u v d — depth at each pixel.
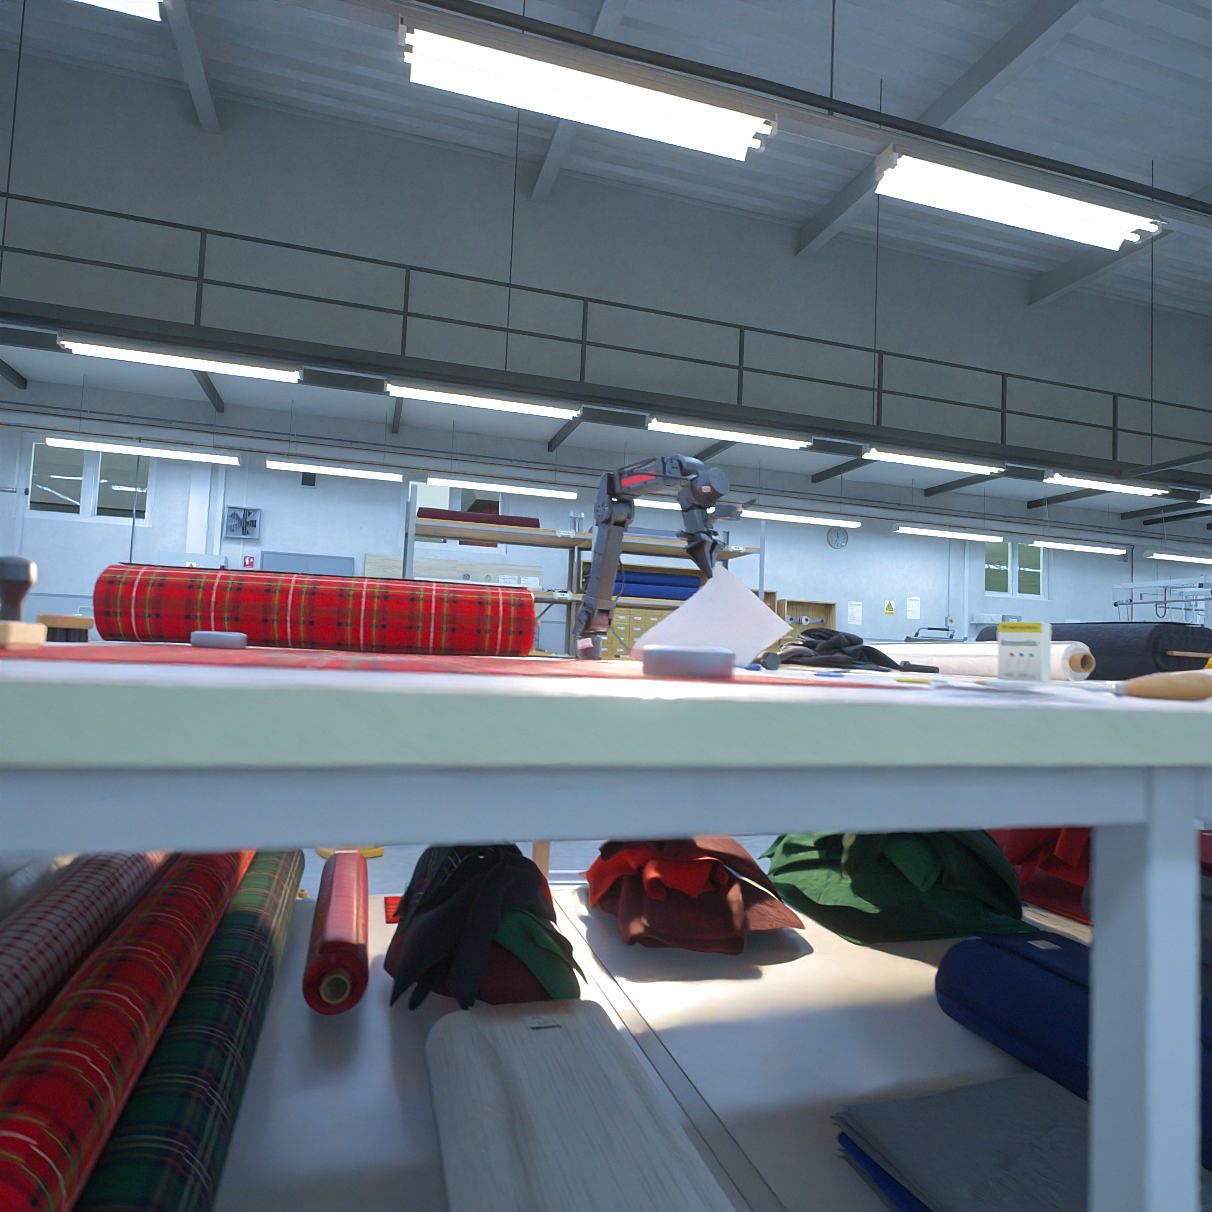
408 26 2.485
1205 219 3.532
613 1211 0.737
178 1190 0.708
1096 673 2.235
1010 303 11.378
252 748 0.292
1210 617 8.963
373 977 1.472
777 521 10.106
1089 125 8.315
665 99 2.744
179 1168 0.730
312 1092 1.088
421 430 8.824
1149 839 0.473
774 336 10.206
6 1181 0.557
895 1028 1.355
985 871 1.875
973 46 7.239
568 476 9.234
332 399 7.939
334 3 2.458
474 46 2.557
